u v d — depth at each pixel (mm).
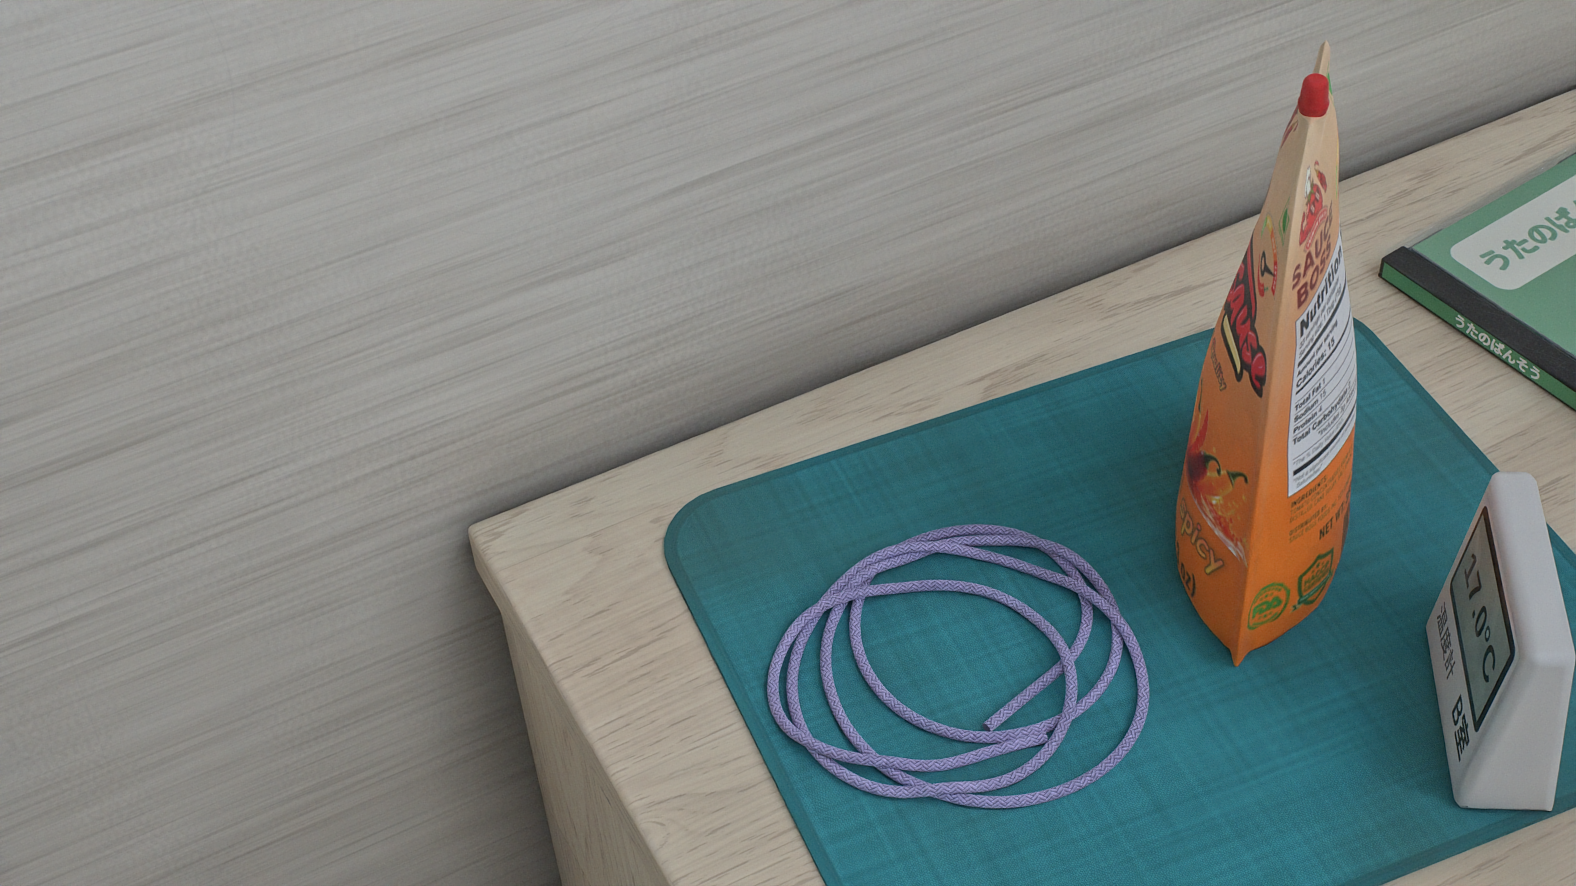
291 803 881
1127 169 879
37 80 631
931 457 824
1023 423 835
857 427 841
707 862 703
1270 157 917
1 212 652
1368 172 936
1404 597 764
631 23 718
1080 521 797
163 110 656
